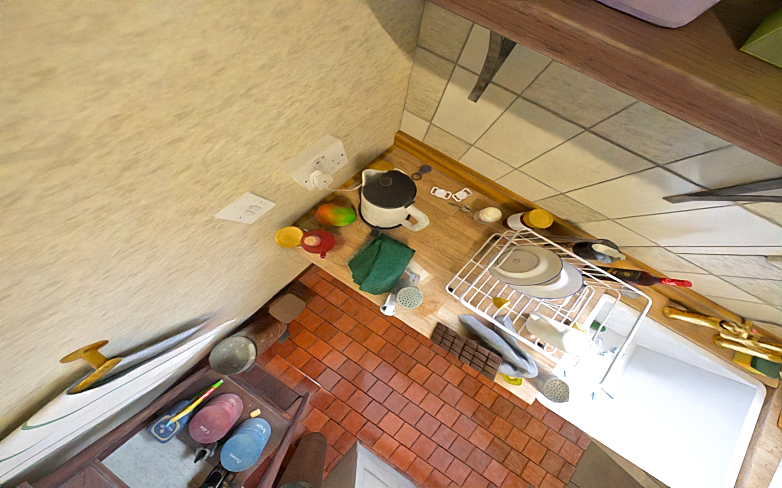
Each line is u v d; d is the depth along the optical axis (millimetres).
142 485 779
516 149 396
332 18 199
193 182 228
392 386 1198
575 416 452
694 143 243
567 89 265
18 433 277
